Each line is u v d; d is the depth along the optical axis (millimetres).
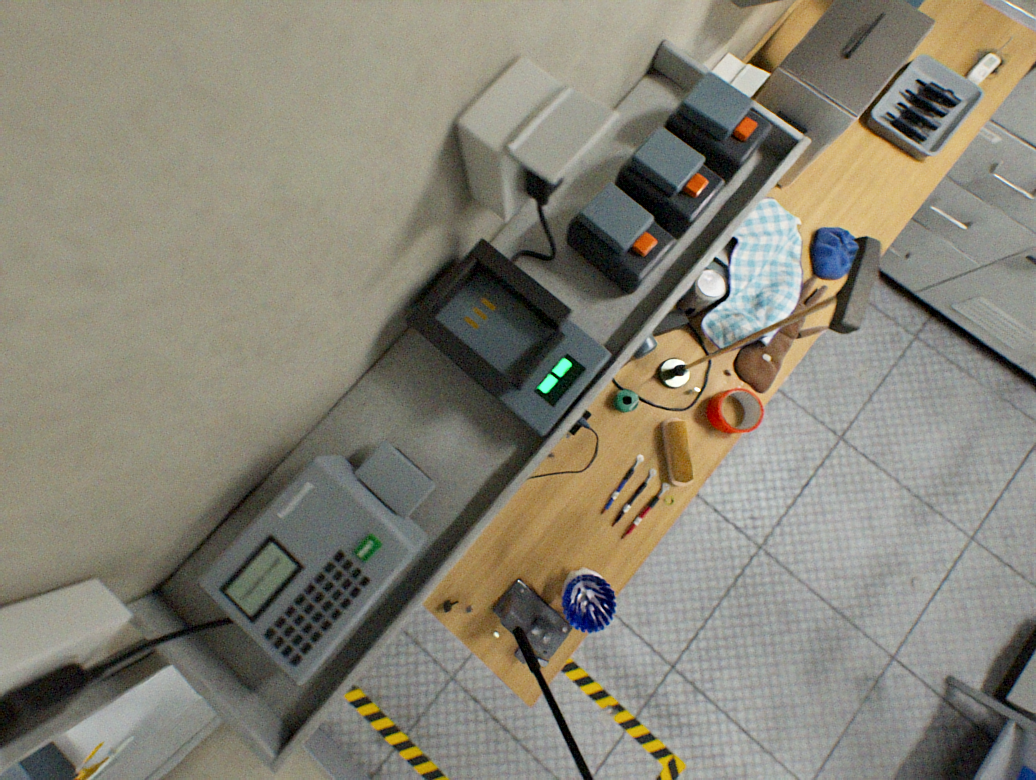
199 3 138
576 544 782
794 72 713
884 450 1696
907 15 730
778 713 1538
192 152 165
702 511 1658
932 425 1712
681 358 841
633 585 1613
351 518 348
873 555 1629
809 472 1682
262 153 187
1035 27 965
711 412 799
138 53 134
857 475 1680
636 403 795
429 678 1560
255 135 180
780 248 864
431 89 241
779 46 961
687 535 1643
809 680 1556
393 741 1525
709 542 1638
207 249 198
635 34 400
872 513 1655
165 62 141
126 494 271
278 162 196
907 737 1525
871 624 1588
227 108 164
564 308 372
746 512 1657
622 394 798
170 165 162
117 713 1545
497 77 280
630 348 402
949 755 1516
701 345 841
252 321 253
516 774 1508
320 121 199
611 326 437
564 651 751
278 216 217
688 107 415
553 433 389
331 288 292
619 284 431
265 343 276
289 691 380
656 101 481
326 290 289
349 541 345
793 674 1560
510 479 411
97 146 142
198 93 154
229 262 212
